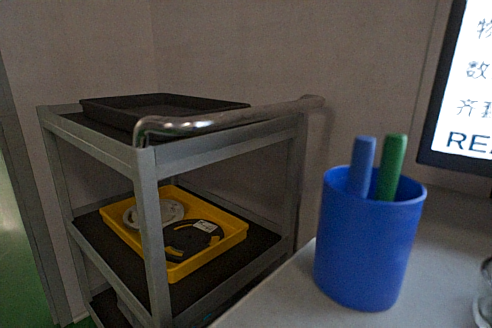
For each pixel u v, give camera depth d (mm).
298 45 618
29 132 806
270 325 208
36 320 1043
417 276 256
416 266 269
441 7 432
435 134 285
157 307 436
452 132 274
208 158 441
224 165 899
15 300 1131
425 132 290
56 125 606
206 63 841
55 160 745
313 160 663
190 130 320
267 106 416
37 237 883
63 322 1012
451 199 404
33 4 745
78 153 918
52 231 915
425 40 456
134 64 983
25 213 874
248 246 708
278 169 746
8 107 755
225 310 757
